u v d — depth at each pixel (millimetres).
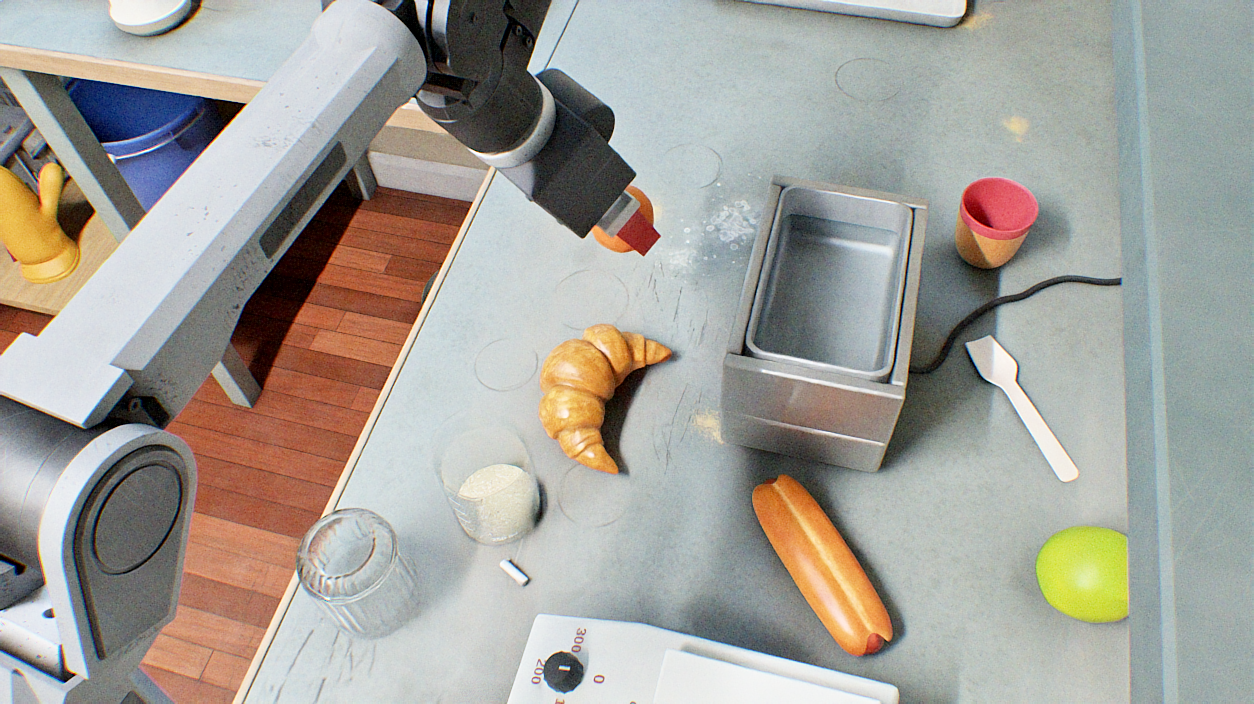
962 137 985
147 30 1129
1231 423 224
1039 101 1011
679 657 601
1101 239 900
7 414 329
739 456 785
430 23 454
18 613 362
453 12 453
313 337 1997
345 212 2199
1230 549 206
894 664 684
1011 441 782
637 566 735
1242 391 229
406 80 449
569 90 618
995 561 724
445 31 451
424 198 2213
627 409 816
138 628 351
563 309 880
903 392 670
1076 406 798
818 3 1098
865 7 1085
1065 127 987
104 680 359
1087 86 1022
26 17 1183
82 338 343
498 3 492
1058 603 669
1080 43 1063
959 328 841
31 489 312
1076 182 943
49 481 312
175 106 1914
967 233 849
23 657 361
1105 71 1035
